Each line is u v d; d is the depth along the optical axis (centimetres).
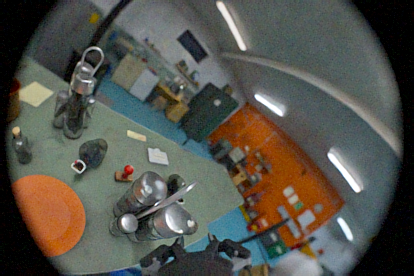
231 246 9.2
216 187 76.0
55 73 43.6
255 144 392.8
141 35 173.4
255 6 76.3
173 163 55.7
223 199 70.1
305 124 192.8
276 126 364.1
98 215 13.7
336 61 48.3
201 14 170.7
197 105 335.4
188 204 41.9
